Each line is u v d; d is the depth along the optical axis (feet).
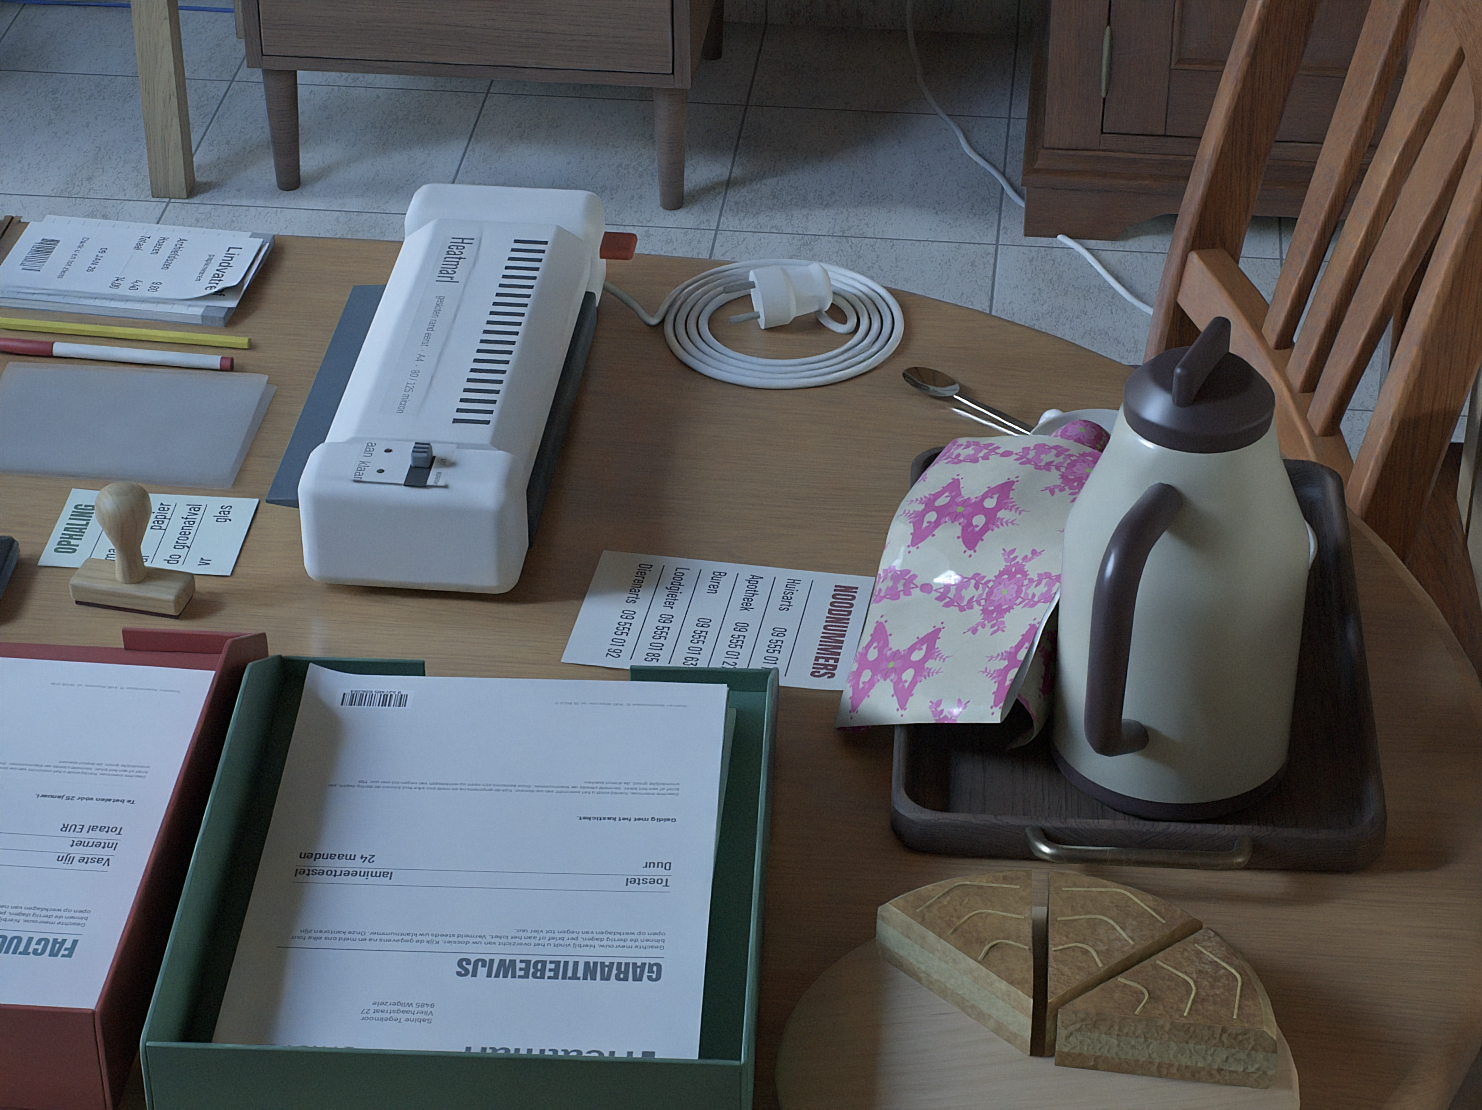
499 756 5.463
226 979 5.106
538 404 6.120
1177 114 11.968
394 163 12.715
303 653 5.823
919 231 12.273
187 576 5.924
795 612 5.920
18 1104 4.870
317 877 5.210
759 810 5.137
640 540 6.110
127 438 6.396
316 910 5.146
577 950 5.070
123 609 5.922
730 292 6.693
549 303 6.381
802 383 6.533
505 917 5.133
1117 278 11.988
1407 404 6.948
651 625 5.888
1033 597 5.491
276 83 12.268
